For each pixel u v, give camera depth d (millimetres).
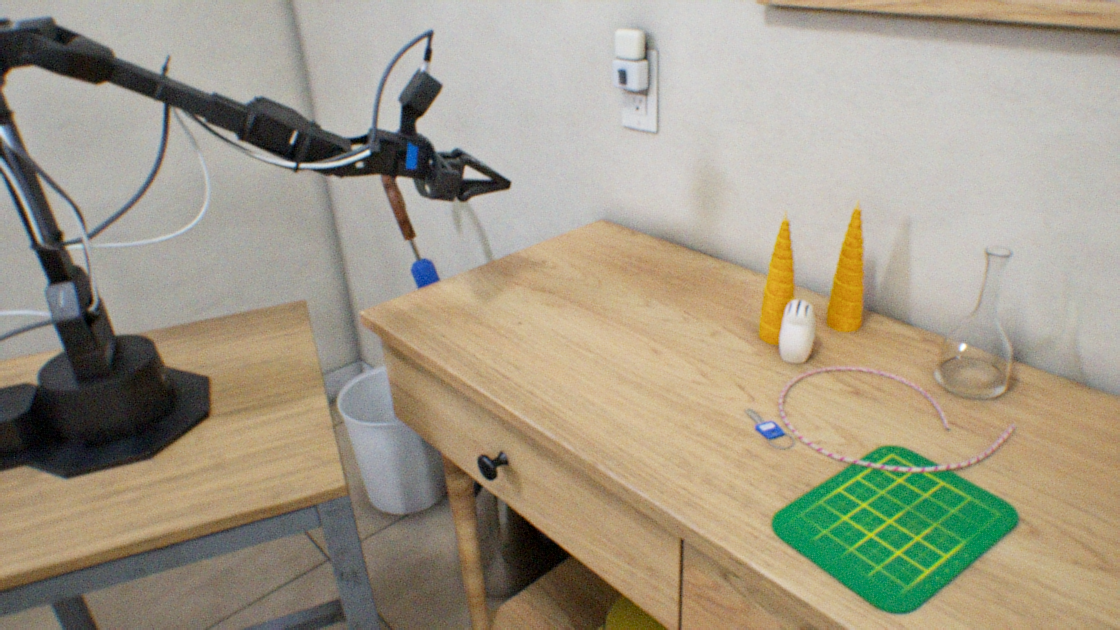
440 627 1574
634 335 957
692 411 812
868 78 885
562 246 1209
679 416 805
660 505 691
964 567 608
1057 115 757
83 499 816
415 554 1755
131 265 1833
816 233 1008
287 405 954
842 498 683
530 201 1443
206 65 1804
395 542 1791
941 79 826
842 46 895
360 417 1919
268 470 845
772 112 995
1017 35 759
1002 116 794
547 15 1240
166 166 1816
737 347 920
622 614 1204
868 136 909
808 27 918
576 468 801
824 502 680
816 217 1000
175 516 786
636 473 730
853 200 952
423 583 1679
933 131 851
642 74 1105
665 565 742
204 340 1110
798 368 874
